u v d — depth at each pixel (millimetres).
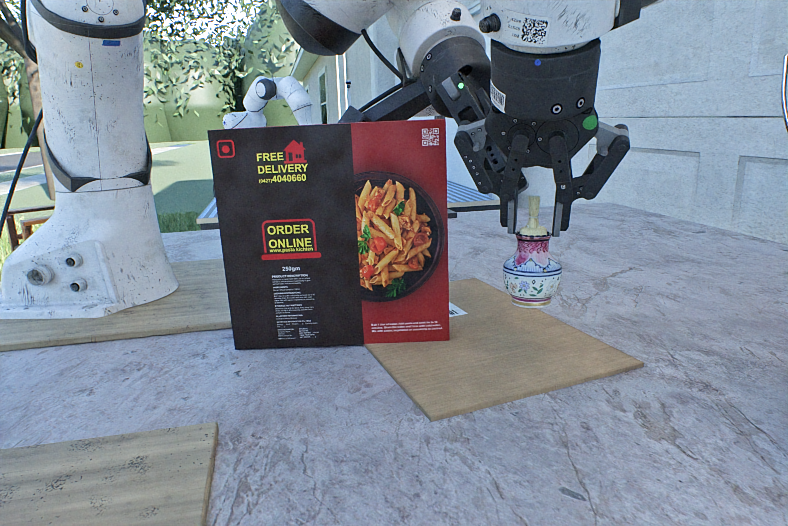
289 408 421
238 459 357
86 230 616
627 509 300
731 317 577
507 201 457
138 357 520
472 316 594
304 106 2609
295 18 562
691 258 817
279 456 360
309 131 476
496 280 736
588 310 612
